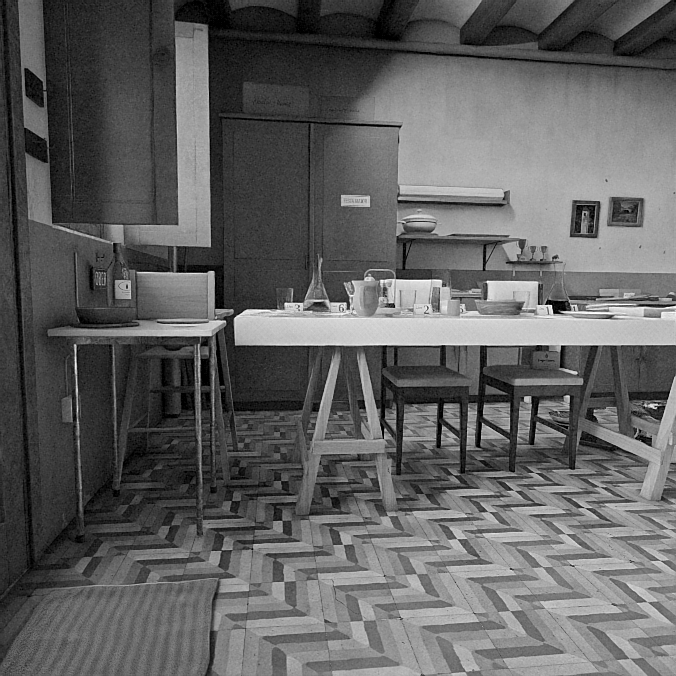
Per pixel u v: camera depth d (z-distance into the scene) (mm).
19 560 1493
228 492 2148
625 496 2153
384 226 3552
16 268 1469
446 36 4004
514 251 4244
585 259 4325
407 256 4142
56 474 1745
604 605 1397
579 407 2693
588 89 4181
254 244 3460
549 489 2221
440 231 4153
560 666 1166
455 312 2104
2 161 1400
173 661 1159
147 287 2198
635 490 2222
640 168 4302
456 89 4054
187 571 1541
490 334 1877
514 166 4172
